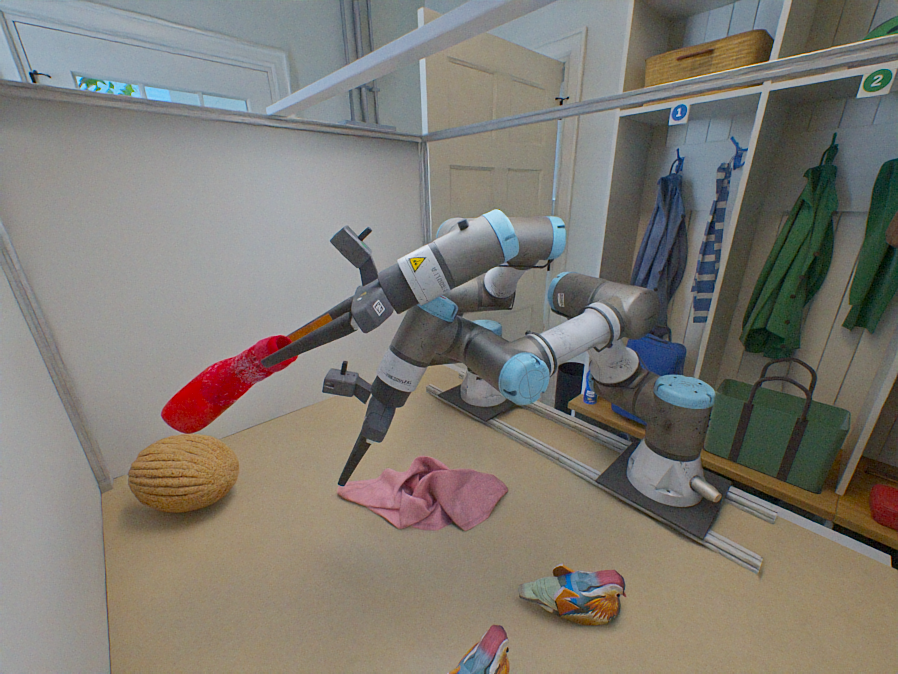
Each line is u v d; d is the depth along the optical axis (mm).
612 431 2252
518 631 492
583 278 602
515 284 701
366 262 425
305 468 795
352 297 485
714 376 1715
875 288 1317
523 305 2237
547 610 501
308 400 1033
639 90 638
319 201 920
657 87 619
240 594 544
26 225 612
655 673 448
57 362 662
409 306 447
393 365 507
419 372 517
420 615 512
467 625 499
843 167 1302
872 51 454
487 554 598
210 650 477
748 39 1199
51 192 621
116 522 670
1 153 578
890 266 1268
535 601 502
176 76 1789
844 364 1435
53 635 343
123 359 738
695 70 1318
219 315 833
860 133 1257
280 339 452
